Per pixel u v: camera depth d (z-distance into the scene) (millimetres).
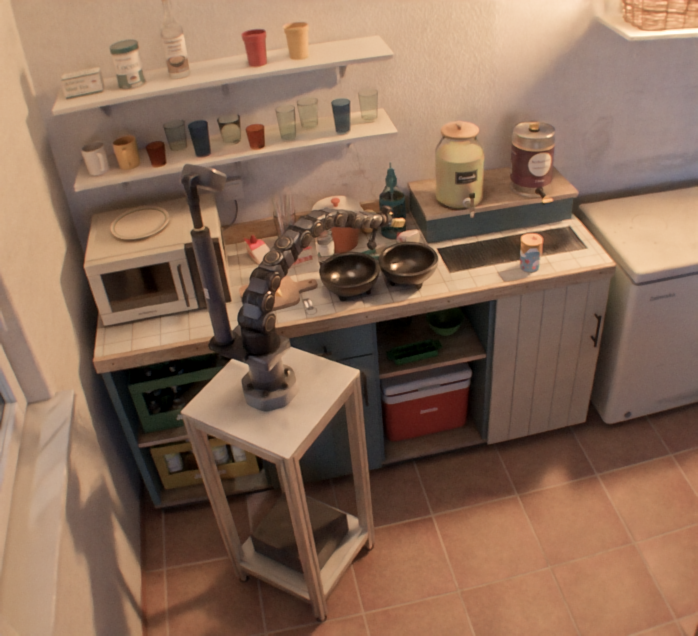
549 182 2769
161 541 2910
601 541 2770
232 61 2443
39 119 2426
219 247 2455
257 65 2373
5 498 1721
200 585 2742
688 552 2685
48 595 1586
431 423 3123
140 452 2758
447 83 2720
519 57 2711
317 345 2594
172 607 2670
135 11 2325
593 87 2848
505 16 2601
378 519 2941
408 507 2977
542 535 2819
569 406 3084
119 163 2478
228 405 2190
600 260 2675
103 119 2523
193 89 2533
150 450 2966
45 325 2150
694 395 3198
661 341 2927
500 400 2965
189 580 2762
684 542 2722
